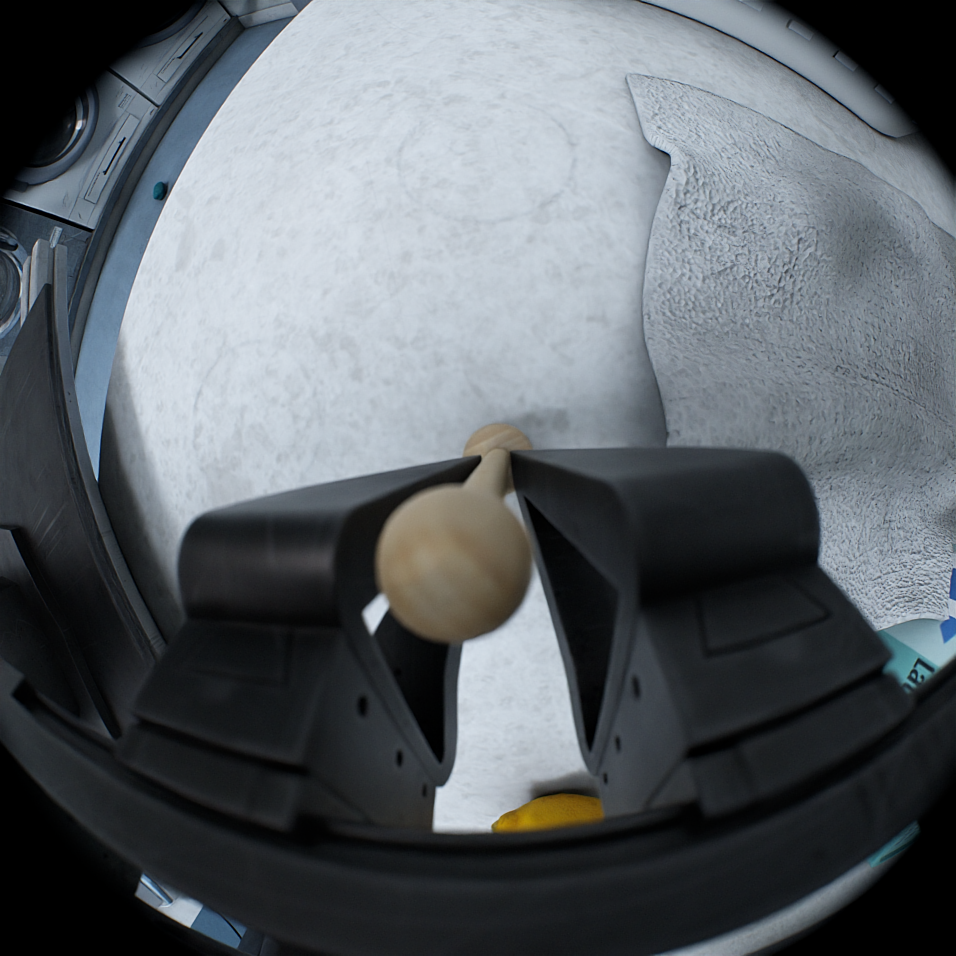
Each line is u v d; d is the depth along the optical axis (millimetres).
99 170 690
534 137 113
